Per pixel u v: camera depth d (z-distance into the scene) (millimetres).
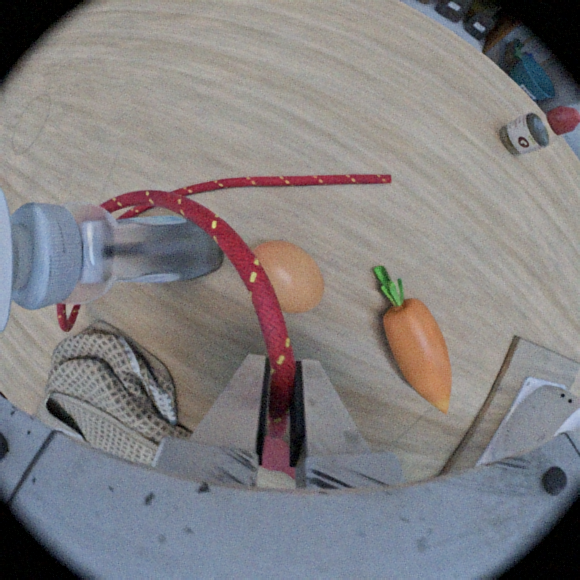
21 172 183
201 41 171
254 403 68
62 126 178
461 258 204
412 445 232
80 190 191
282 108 185
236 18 166
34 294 54
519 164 189
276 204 197
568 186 190
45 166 185
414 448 232
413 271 205
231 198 196
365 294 208
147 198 106
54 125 177
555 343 219
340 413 67
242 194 196
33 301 55
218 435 56
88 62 166
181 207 97
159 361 212
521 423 191
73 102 174
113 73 172
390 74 179
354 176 187
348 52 175
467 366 219
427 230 200
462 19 738
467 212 198
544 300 211
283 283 161
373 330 212
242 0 161
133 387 198
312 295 170
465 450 223
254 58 176
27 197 189
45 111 173
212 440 54
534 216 197
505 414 218
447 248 203
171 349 213
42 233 53
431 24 164
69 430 190
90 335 189
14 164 181
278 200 197
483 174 192
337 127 188
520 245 202
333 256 203
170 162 191
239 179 186
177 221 140
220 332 211
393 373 218
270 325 77
